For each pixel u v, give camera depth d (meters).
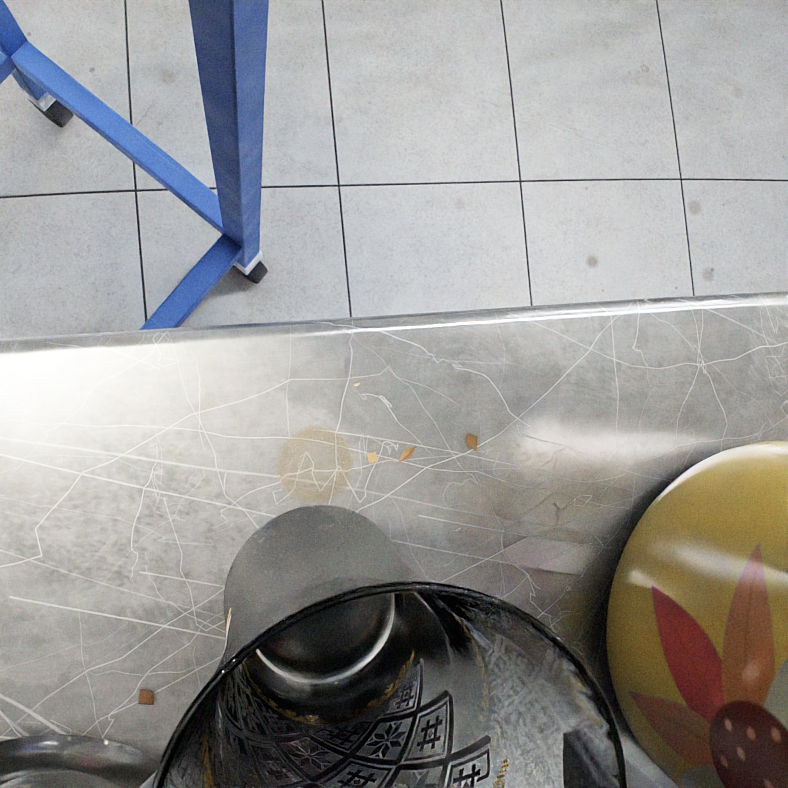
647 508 0.147
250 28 0.364
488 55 1.090
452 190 1.071
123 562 0.130
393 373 0.142
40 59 0.761
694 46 1.169
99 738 0.127
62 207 0.954
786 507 0.112
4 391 0.127
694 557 0.123
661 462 0.154
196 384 0.134
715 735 0.107
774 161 1.195
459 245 1.070
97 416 0.130
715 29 1.180
